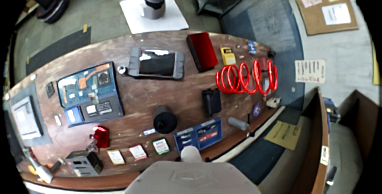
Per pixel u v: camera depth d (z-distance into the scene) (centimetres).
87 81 24.7
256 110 68.2
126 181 29.2
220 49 48.4
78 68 22.9
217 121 52.5
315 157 8.4
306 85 50.5
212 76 48.3
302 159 21.4
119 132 33.1
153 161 40.3
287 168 22.5
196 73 44.6
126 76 32.7
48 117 15.0
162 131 30.2
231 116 57.4
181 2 104.1
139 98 35.8
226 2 104.2
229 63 49.0
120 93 32.4
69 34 49.2
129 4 38.7
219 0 113.6
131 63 30.2
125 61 31.8
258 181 24.1
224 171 6.9
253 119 69.9
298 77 56.8
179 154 45.7
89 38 65.1
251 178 26.8
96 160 26.1
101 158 28.9
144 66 32.1
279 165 26.2
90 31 63.7
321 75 35.2
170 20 51.5
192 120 46.4
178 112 43.1
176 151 44.8
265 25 72.0
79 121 23.2
